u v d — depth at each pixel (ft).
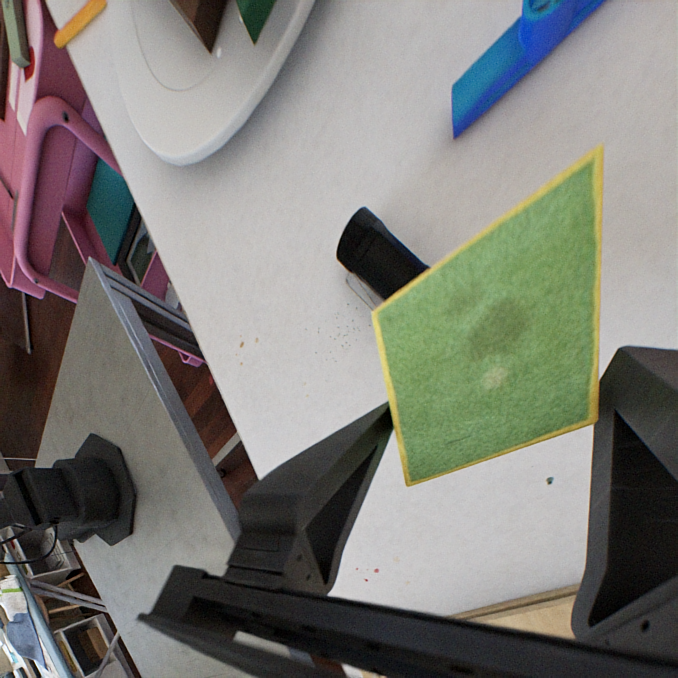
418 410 0.283
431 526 0.808
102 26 0.913
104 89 0.973
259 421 1.016
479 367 0.249
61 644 7.871
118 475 1.718
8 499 1.600
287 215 0.780
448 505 0.770
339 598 0.222
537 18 0.443
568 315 0.215
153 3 0.735
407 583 0.893
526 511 0.684
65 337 5.575
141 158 0.972
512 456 0.669
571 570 0.670
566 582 0.681
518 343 0.233
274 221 0.802
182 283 1.026
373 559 0.931
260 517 0.263
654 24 0.435
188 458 1.378
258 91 0.675
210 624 0.330
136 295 1.519
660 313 0.505
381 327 0.267
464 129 0.558
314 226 0.753
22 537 8.301
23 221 1.724
